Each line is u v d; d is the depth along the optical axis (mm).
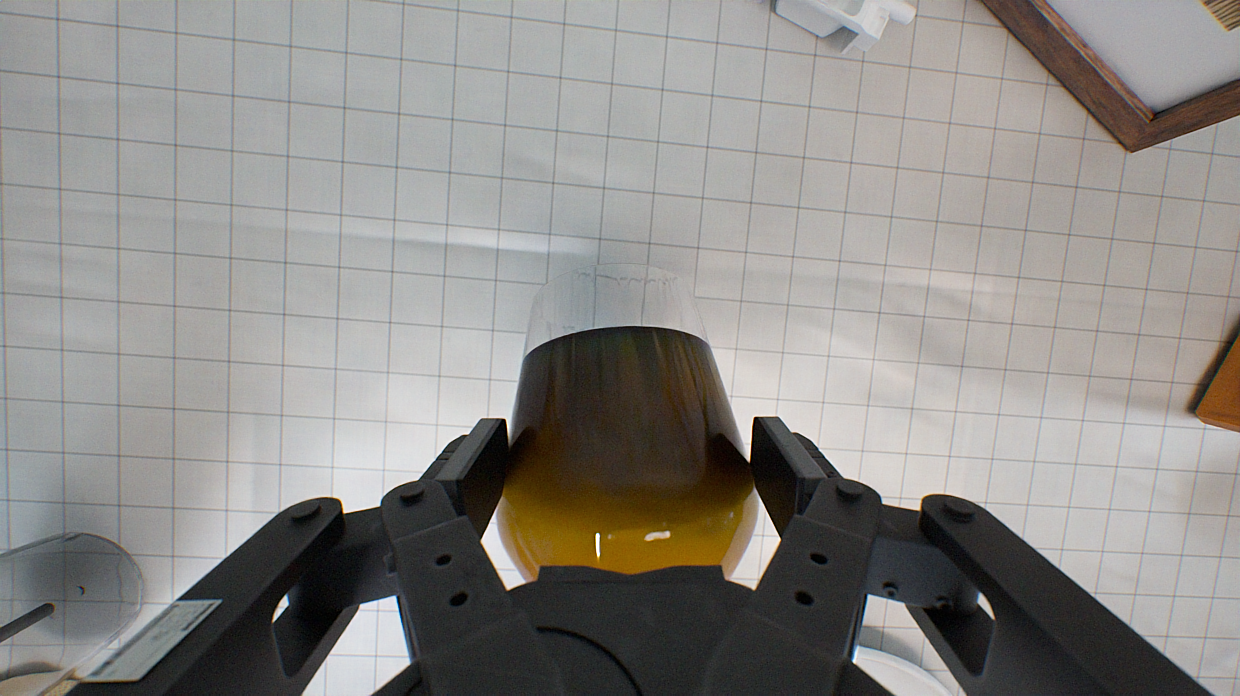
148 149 234
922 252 265
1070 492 284
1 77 227
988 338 272
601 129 247
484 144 244
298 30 234
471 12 238
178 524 250
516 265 250
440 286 249
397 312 248
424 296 249
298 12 233
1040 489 282
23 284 235
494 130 244
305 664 78
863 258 263
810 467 104
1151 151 269
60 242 235
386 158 242
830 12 221
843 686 55
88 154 232
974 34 256
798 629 56
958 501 87
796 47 251
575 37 243
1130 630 61
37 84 228
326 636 84
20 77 227
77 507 246
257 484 251
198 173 236
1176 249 275
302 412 249
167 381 243
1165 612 295
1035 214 267
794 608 59
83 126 231
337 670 262
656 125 249
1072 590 67
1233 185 274
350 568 87
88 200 234
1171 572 293
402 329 249
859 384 269
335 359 248
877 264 264
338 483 254
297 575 76
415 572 66
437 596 61
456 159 244
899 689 273
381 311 248
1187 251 276
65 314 237
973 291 269
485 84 242
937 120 259
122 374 242
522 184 247
